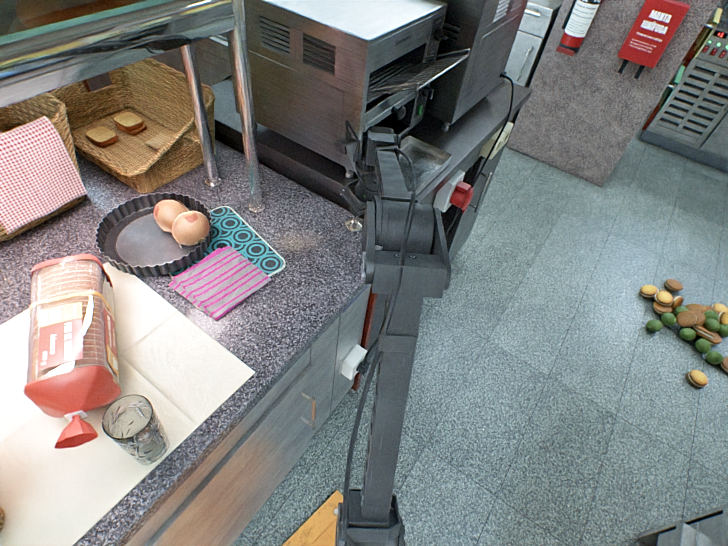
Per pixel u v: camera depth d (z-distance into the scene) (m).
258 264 0.989
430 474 1.566
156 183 1.109
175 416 0.744
